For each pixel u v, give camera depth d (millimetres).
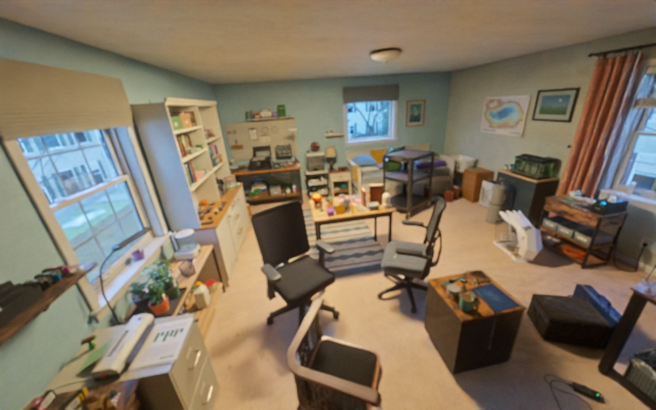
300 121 5165
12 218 1157
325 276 2191
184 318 1543
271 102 4947
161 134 2201
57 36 1507
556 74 3294
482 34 2231
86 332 1464
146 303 1752
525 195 3558
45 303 1058
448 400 1652
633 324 1554
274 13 1403
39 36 1393
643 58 2486
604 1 1579
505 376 1769
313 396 1222
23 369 1129
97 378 1193
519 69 3800
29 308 1035
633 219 2705
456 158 5232
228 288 2839
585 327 1863
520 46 2954
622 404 1570
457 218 4097
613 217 2562
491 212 3802
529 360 1863
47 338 1246
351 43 2233
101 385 1167
